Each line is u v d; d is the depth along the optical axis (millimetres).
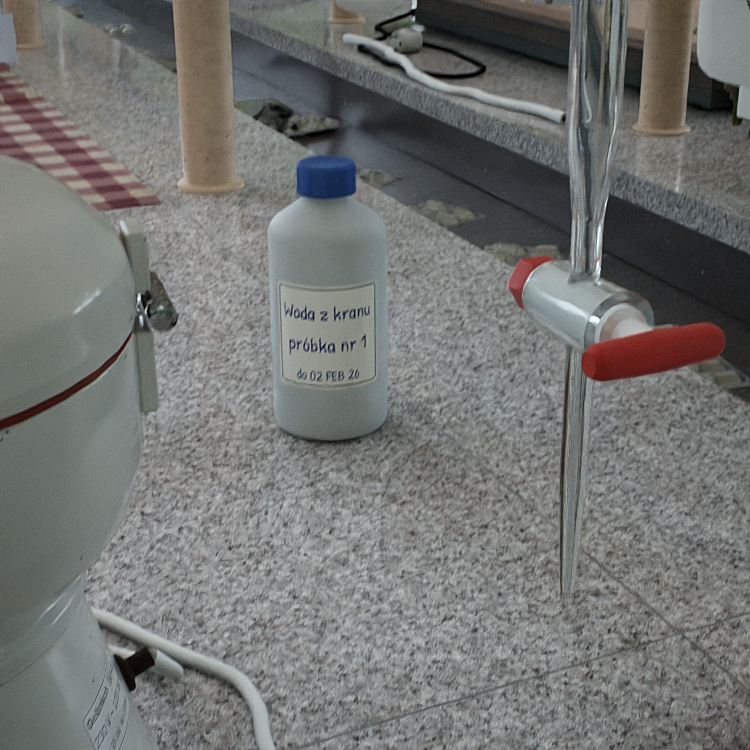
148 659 572
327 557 735
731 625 673
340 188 820
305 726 603
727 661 645
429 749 588
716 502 789
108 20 3104
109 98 1835
